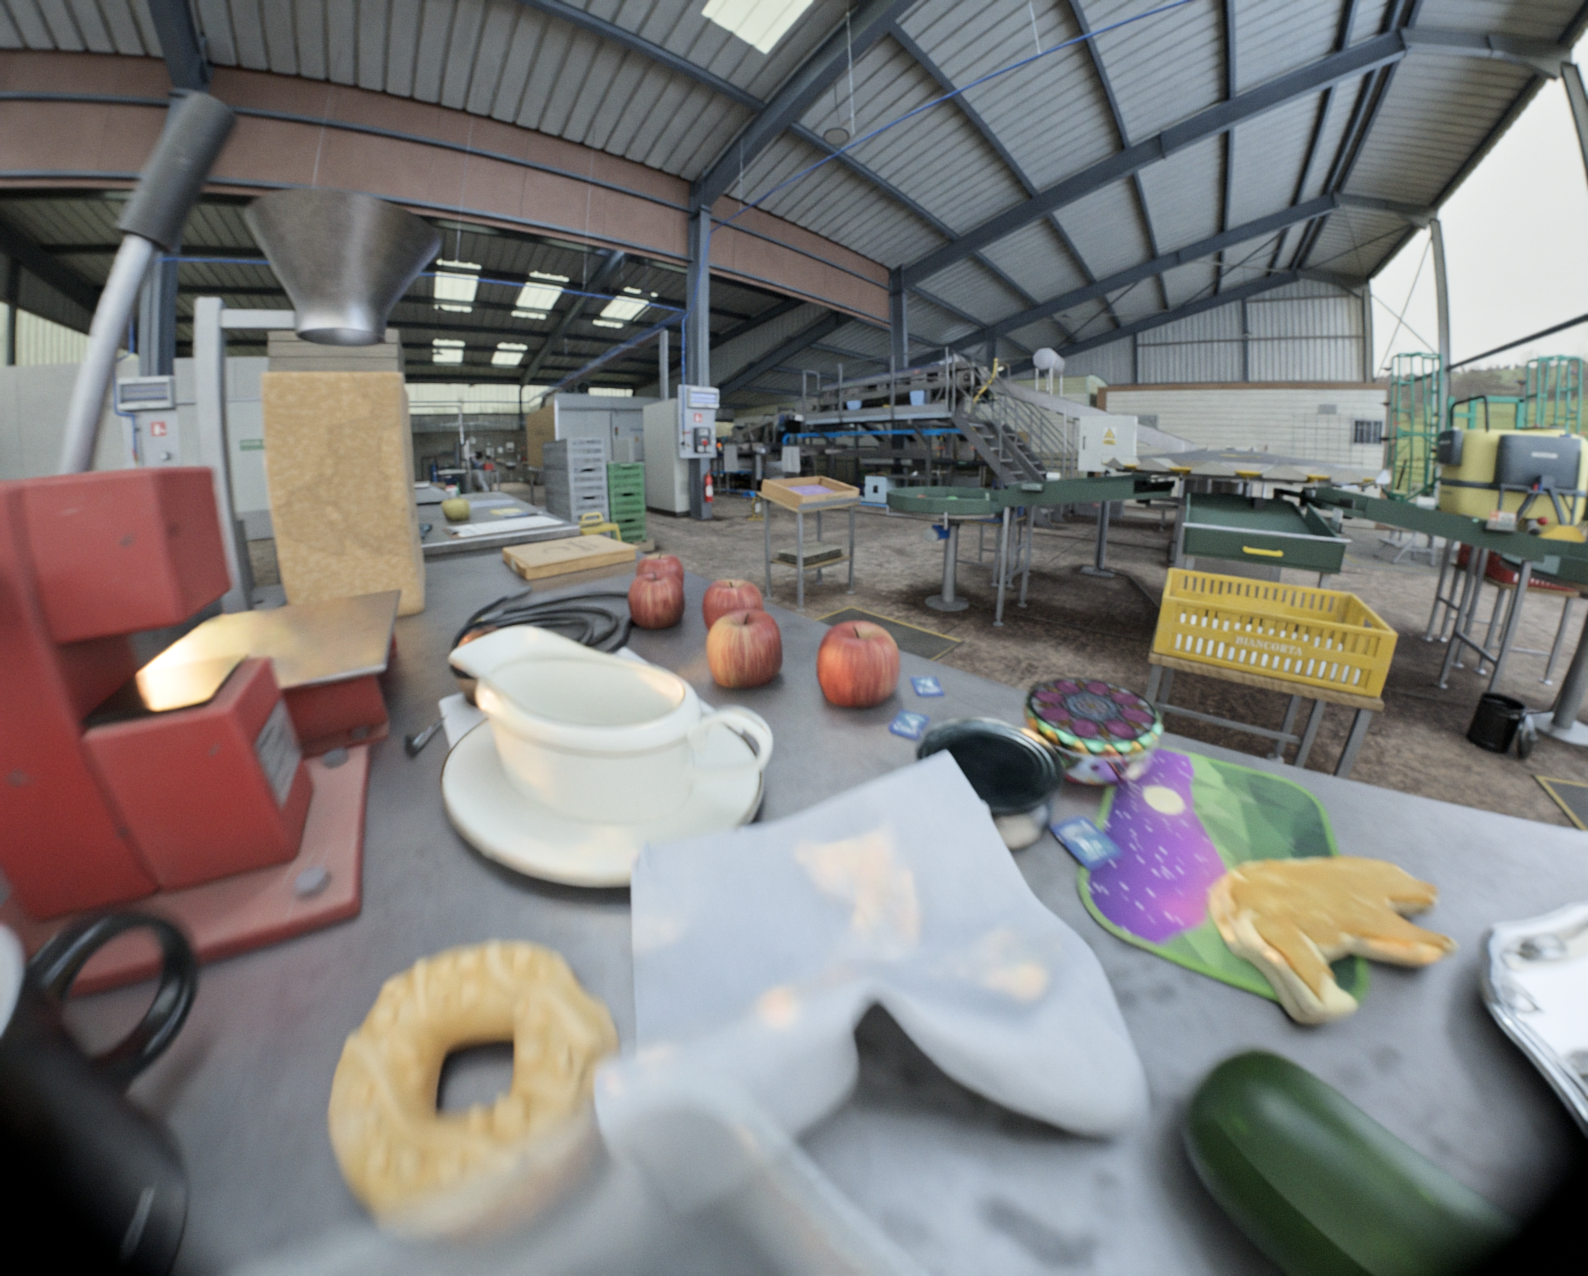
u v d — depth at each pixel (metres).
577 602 0.585
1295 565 1.076
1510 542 0.839
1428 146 4.211
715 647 0.362
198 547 0.127
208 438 0.356
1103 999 0.097
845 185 7.316
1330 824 0.152
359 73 3.043
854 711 0.338
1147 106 5.454
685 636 0.485
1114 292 13.194
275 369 2.323
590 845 0.189
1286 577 3.126
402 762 0.234
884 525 6.434
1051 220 8.666
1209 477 1.775
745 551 4.845
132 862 0.080
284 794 0.142
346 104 3.206
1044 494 2.364
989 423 8.253
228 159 2.527
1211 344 13.919
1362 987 0.076
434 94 3.704
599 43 3.854
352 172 3.473
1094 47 4.300
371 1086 0.058
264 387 0.353
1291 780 0.193
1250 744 1.251
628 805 0.205
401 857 0.164
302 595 0.399
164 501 0.105
